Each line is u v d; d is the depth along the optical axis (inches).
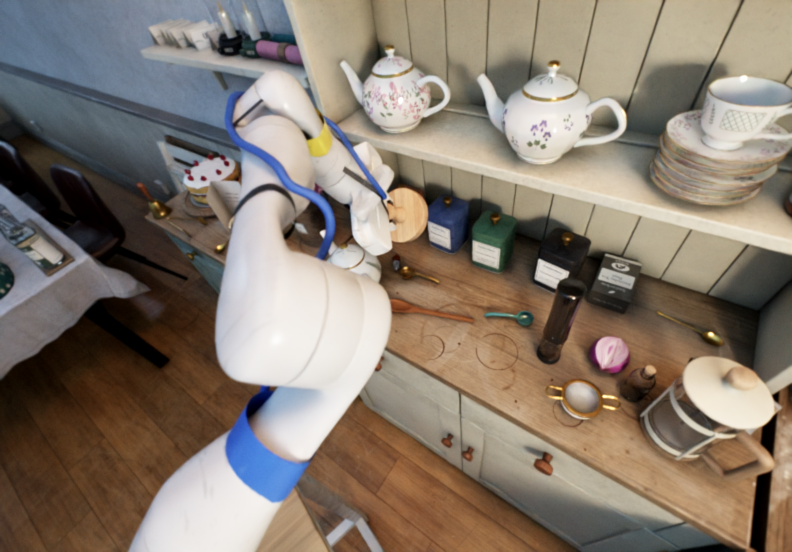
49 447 68.33
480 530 51.73
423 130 29.84
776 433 24.19
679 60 21.99
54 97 102.98
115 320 65.60
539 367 29.24
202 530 9.96
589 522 36.69
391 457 59.53
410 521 53.49
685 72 22.21
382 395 50.71
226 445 11.09
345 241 43.90
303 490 33.42
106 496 61.27
